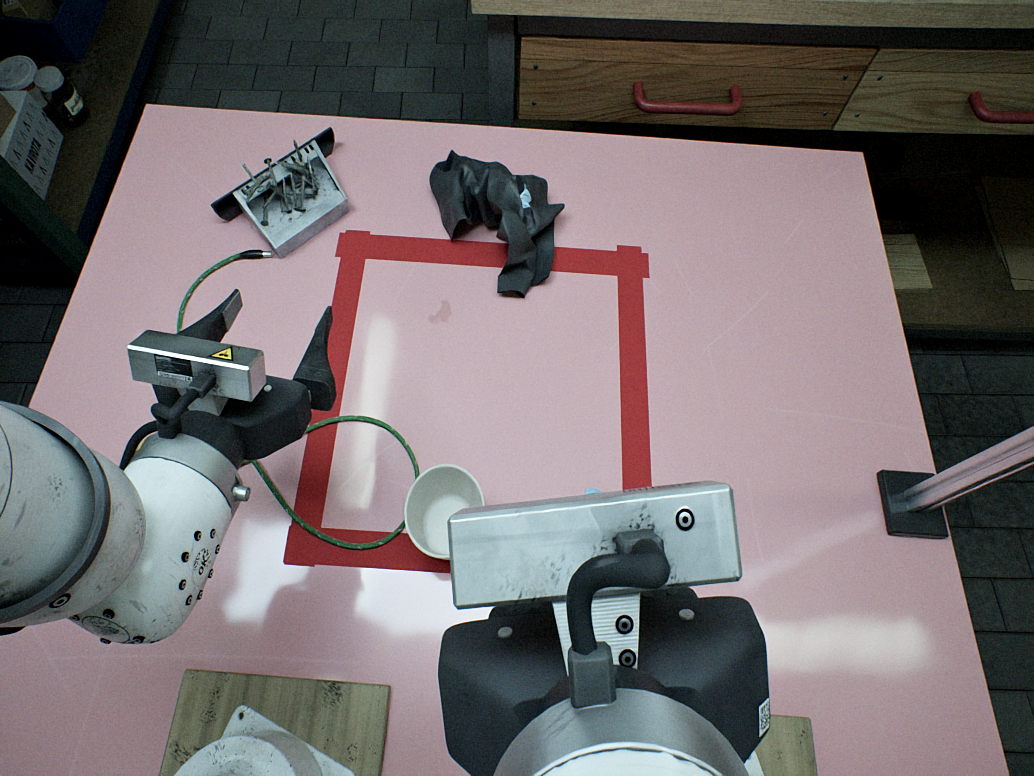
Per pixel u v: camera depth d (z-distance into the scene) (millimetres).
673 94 893
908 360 706
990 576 1354
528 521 180
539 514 180
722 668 190
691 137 1620
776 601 600
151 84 1880
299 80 1898
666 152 822
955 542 1378
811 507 637
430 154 813
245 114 835
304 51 1948
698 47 827
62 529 262
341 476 641
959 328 1426
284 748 482
